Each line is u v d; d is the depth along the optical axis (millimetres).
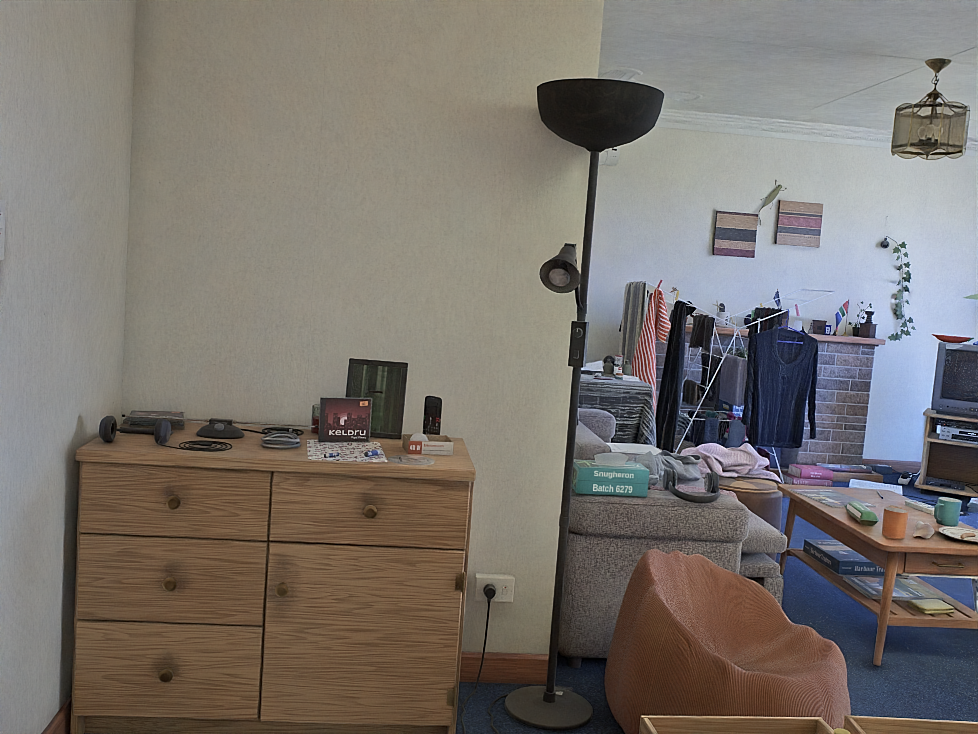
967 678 3144
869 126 6415
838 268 6714
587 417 4716
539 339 2761
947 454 6388
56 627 2239
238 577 2296
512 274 2734
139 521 2259
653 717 2125
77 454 2215
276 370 2697
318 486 2292
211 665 2312
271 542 2299
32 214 1929
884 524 3243
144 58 2577
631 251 6559
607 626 2922
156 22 2570
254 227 2651
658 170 6519
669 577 2649
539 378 2773
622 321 6048
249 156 2630
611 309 6587
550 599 2846
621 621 2620
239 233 2648
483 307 2736
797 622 3563
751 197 6601
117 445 2290
